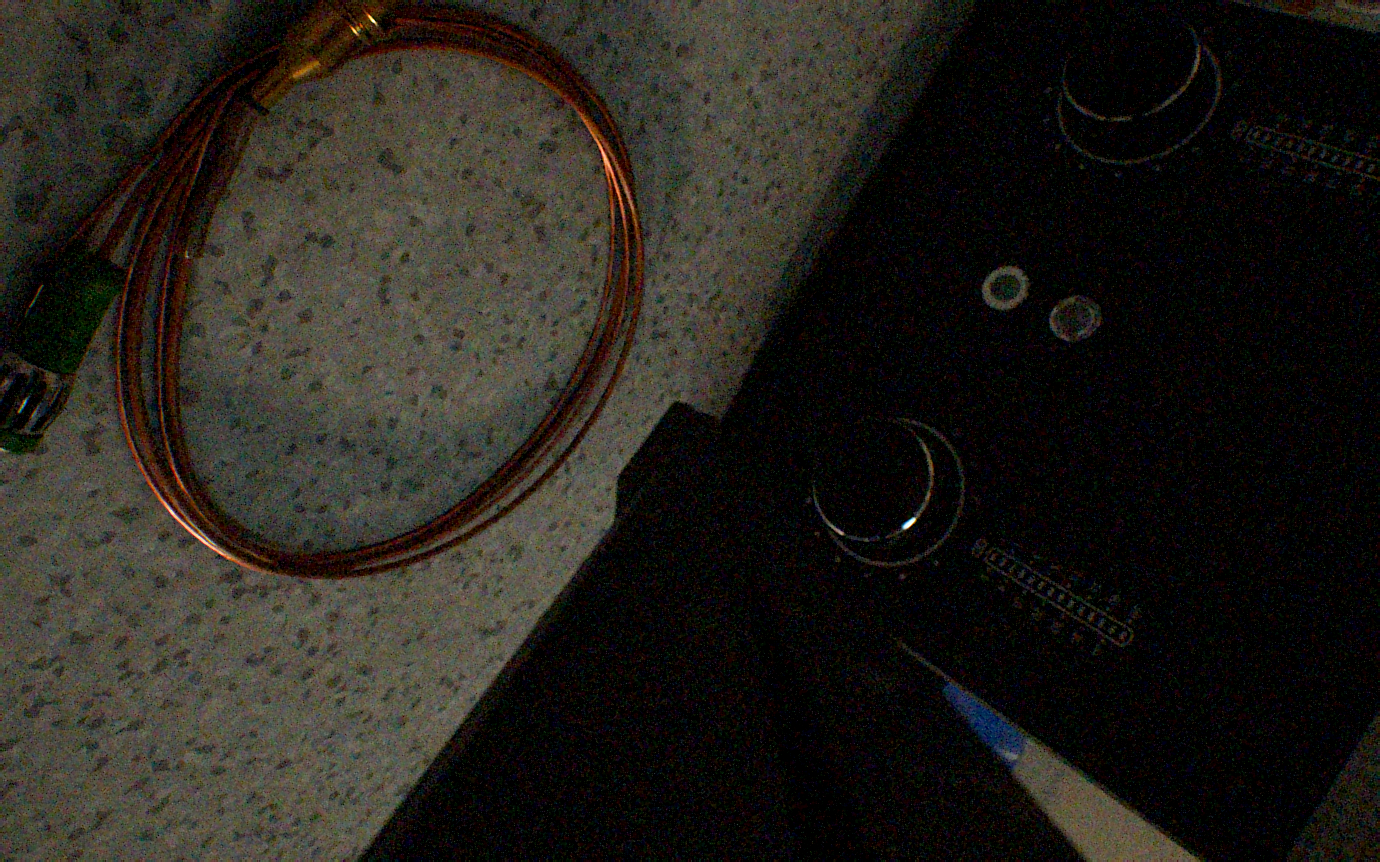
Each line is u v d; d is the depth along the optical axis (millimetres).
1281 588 195
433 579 220
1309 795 183
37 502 150
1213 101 228
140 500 162
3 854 173
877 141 266
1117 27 230
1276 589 195
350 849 242
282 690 203
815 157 250
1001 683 214
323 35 137
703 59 207
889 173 277
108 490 157
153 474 161
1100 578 211
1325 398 200
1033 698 210
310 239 163
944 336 244
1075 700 206
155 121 138
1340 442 197
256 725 202
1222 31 232
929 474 221
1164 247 224
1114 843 991
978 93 259
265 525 181
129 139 137
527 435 220
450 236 182
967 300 243
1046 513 220
